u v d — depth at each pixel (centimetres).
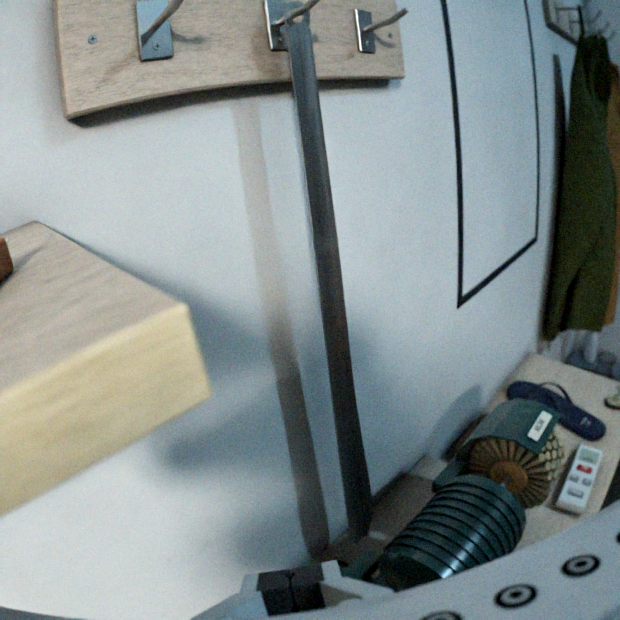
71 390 5.6
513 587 6.1
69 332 6.4
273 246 34.7
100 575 28.8
